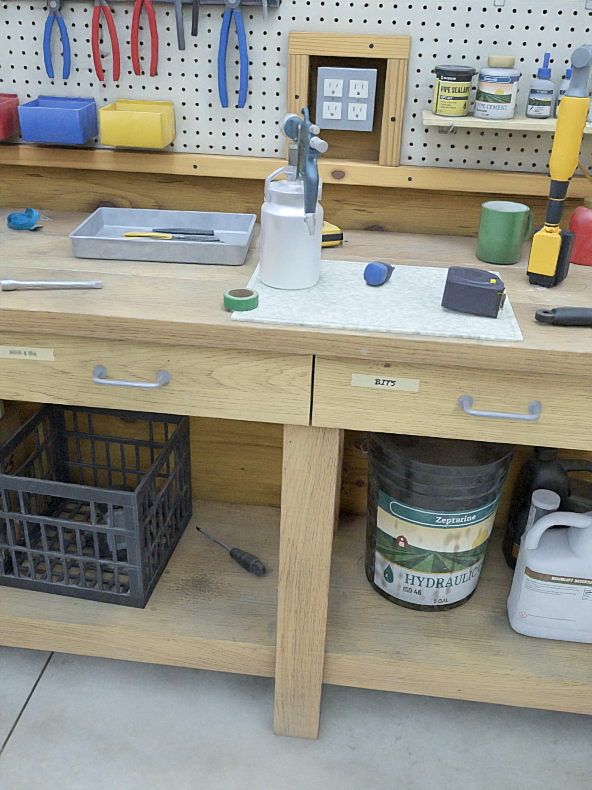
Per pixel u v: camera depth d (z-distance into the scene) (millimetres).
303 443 1251
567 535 1518
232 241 1462
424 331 1099
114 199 1619
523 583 1513
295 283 1224
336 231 1443
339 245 1478
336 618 1583
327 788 1466
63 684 1663
